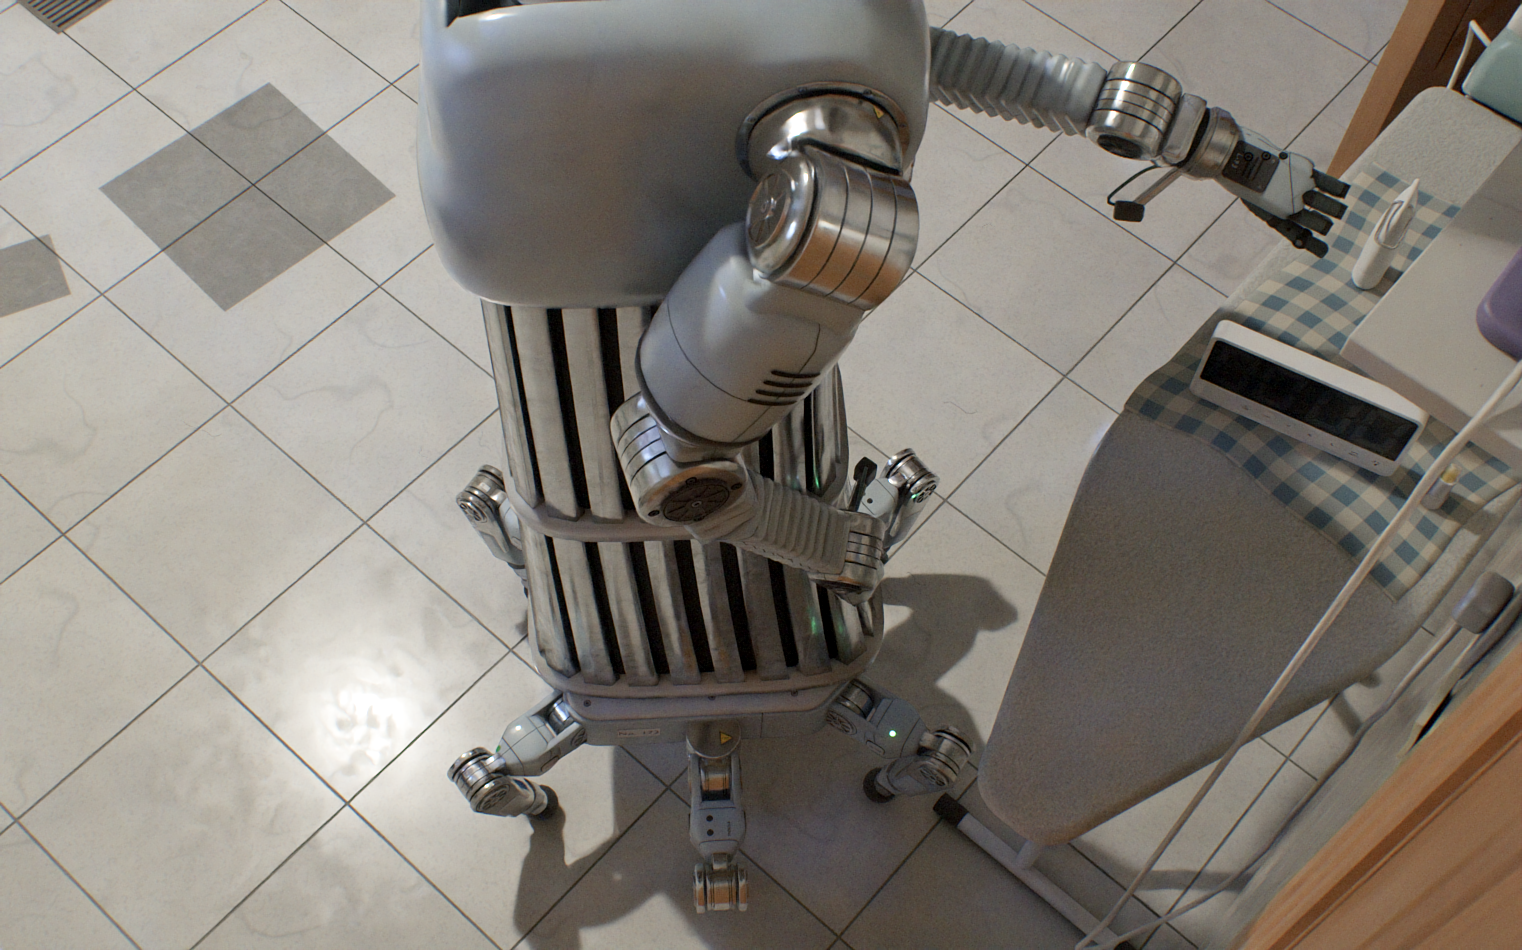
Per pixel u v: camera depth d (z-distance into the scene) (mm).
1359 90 3025
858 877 2286
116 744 2346
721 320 1197
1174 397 1654
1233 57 3055
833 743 2379
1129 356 2723
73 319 2693
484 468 2291
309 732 2363
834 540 1599
